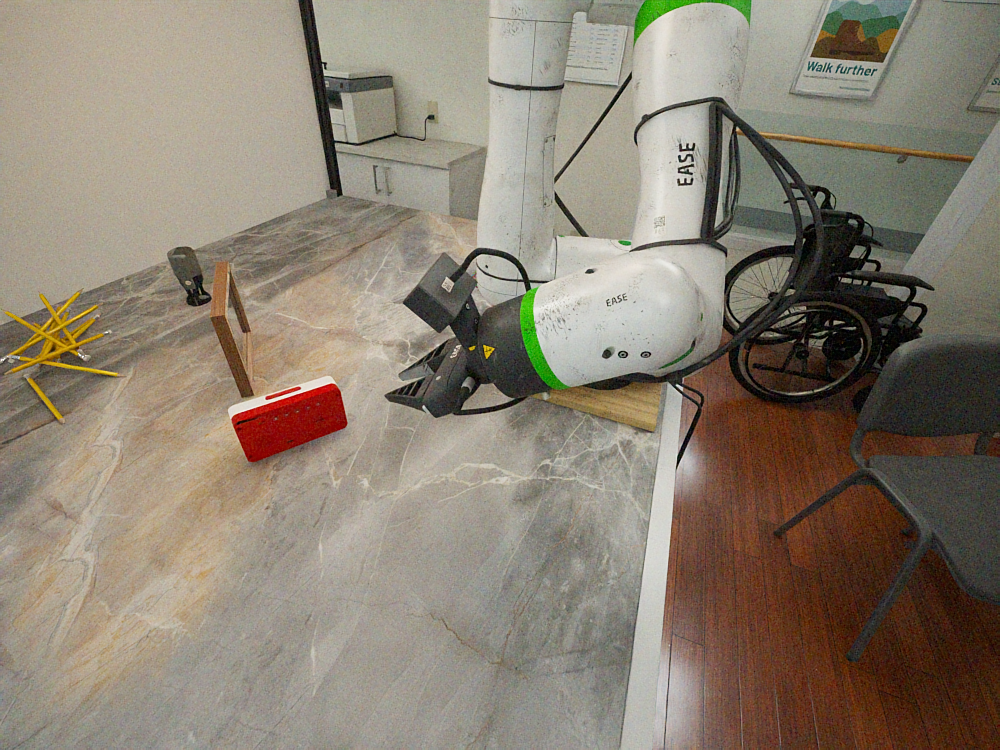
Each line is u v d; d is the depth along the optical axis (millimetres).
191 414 742
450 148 2550
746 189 3710
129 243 1092
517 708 447
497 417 781
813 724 1184
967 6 2766
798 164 3496
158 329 931
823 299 1913
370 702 443
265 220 1447
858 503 1782
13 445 669
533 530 608
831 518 1716
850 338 2500
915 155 3170
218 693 442
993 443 2116
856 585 1504
